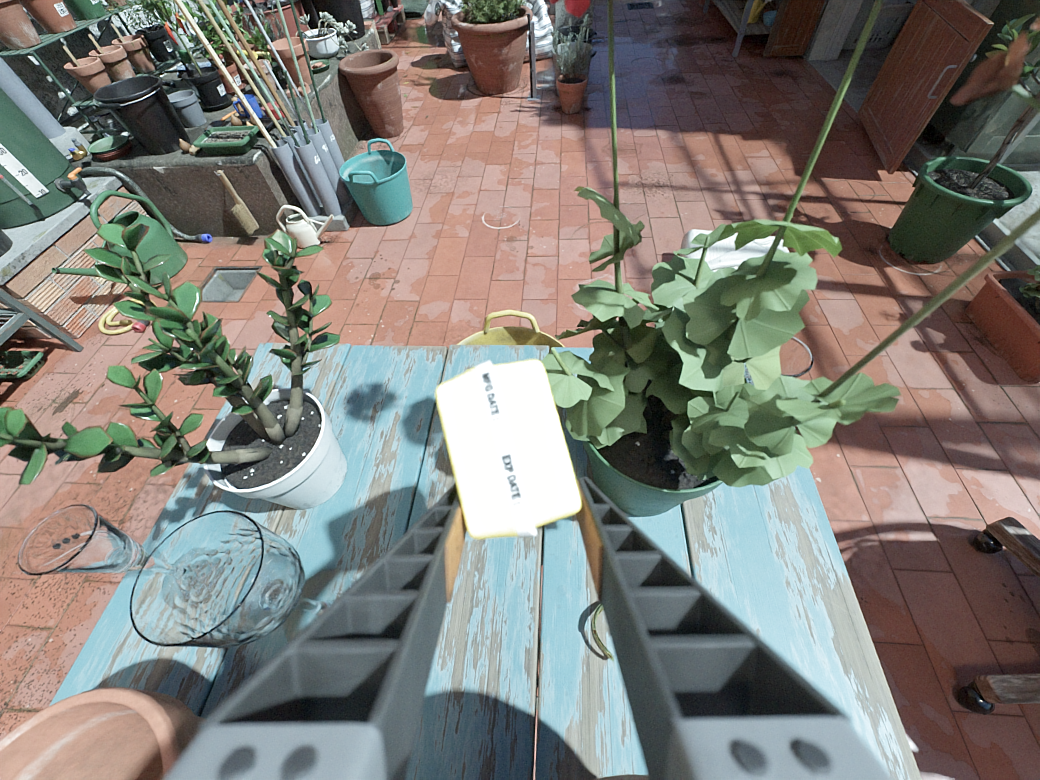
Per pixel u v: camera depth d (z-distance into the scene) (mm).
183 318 244
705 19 3730
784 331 232
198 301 254
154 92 1696
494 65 2803
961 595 998
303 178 1916
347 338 1636
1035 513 1096
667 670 79
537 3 3149
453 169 2385
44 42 1754
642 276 1745
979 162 1571
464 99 2981
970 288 1589
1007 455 1194
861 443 1244
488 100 2943
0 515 1279
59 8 1797
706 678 79
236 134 1834
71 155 1770
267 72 2146
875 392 159
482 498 139
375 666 79
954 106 2025
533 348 547
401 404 507
